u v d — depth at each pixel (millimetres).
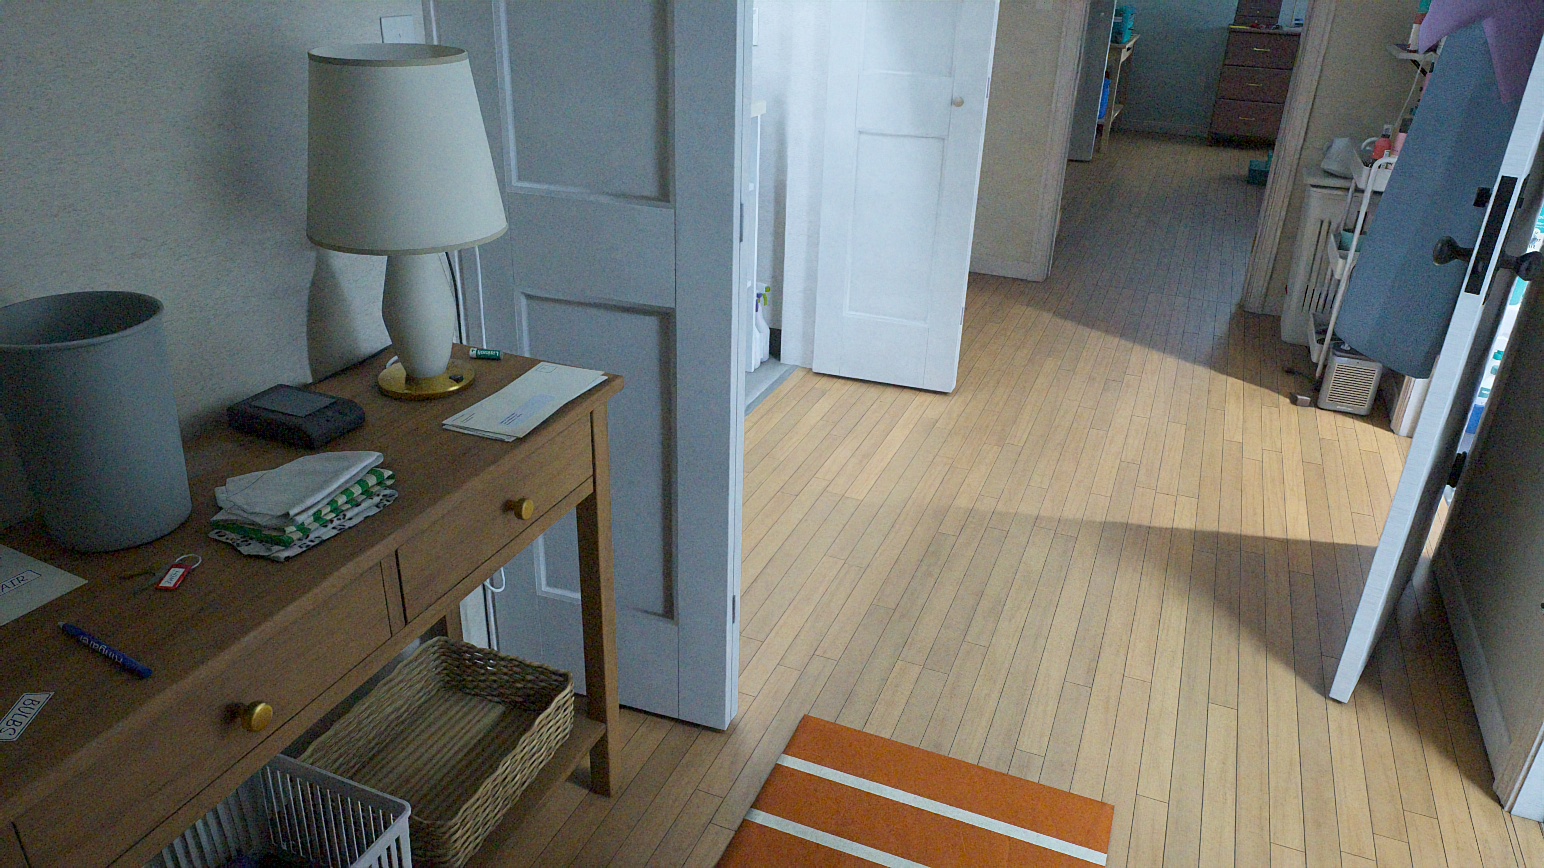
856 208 3435
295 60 1426
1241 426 3449
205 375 1389
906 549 2695
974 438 3300
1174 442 3322
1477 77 2079
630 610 2000
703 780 1945
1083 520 2859
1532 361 2309
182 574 1072
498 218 1427
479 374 1579
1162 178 6997
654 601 1981
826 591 2513
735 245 1638
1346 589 2594
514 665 1812
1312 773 2013
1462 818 1920
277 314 1482
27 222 1138
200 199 1331
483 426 1404
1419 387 3349
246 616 1022
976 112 3189
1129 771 2002
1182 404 3597
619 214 1670
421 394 1480
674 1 1507
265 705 1026
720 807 1887
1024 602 2499
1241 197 6557
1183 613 2479
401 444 1363
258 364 1467
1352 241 3506
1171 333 4243
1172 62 8432
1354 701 2210
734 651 2006
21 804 812
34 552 1109
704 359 1727
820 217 3475
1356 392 3523
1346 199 3884
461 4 1610
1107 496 2987
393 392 1484
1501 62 1817
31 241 1146
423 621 1289
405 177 1308
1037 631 2396
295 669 1097
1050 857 1804
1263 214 4428
